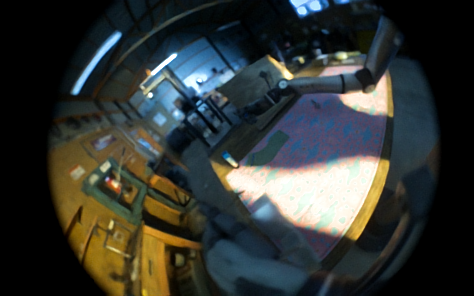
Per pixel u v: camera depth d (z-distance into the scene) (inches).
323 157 11.15
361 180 6.95
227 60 188.48
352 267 12.19
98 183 23.82
